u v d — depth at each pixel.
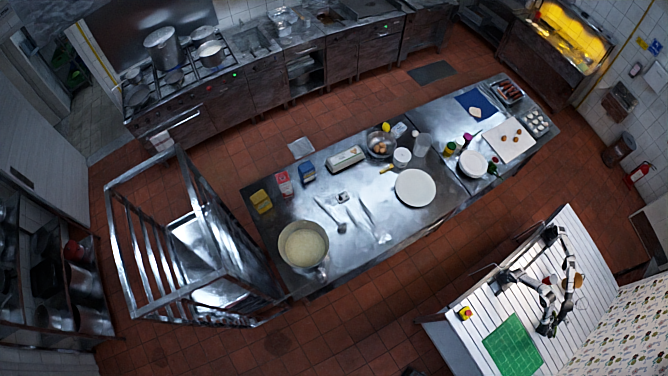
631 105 2.428
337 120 3.233
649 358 0.714
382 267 2.534
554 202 2.772
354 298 2.421
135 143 3.176
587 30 2.592
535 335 1.470
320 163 1.967
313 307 2.391
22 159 1.748
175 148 1.053
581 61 2.664
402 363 2.165
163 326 2.277
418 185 1.882
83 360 1.888
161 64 2.316
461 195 1.856
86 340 1.995
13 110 1.674
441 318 1.708
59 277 1.745
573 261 1.427
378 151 1.971
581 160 3.027
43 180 2.031
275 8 2.842
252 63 2.470
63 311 1.625
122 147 3.159
